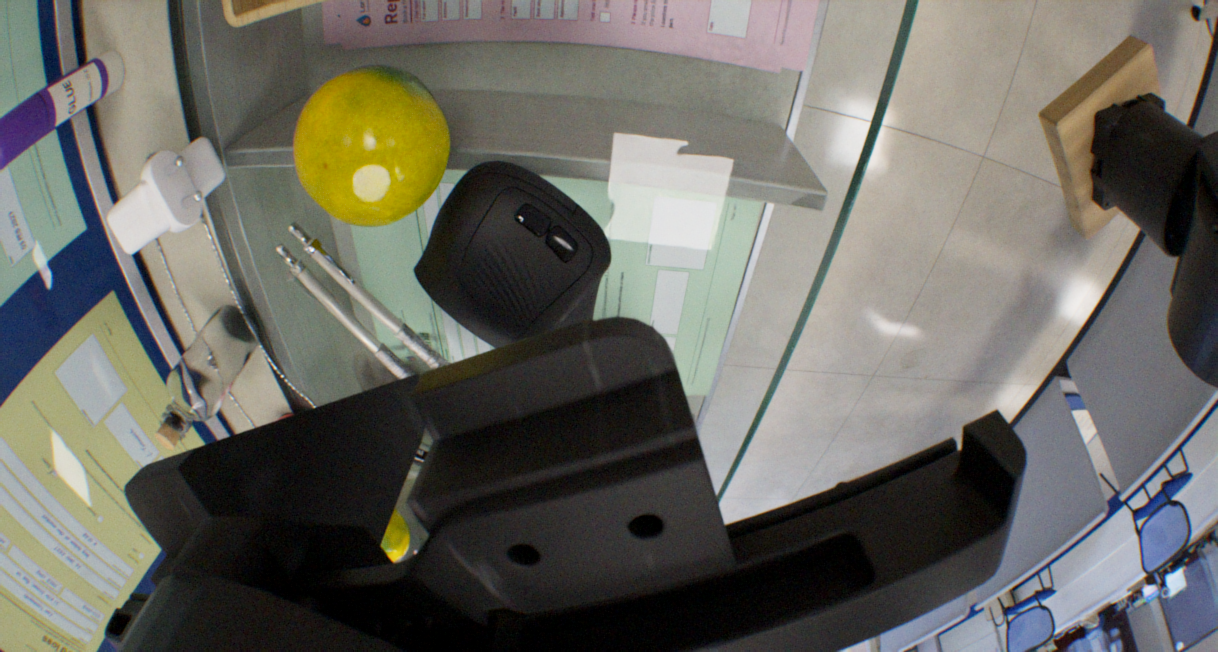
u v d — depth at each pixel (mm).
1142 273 716
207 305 258
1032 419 1055
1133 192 146
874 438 1796
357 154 144
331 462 90
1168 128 121
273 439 77
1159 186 127
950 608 1132
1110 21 733
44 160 129
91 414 198
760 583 50
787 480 1969
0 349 116
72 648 139
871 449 1845
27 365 140
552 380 52
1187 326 112
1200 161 100
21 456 131
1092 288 1305
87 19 120
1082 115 159
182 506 57
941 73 921
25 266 131
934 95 958
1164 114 127
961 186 1105
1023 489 1010
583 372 51
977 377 1584
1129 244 1173
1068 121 163
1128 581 2159
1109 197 170
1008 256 1238
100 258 194
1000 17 809
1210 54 475
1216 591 2532
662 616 51
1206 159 94
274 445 77
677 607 51
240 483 66
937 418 1732
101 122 164
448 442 52
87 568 179
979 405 1694
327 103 140
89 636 163
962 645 3864
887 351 1487
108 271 203
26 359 139
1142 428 647
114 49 139
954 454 52
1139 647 3560
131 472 237
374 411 109
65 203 155
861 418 1708
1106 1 702
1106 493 2565
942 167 1075
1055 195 1092
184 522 58
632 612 51
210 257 233
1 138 73
